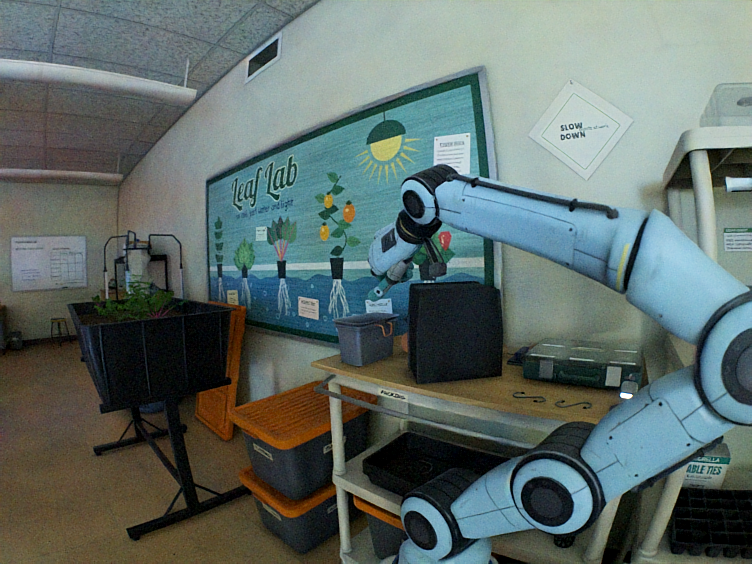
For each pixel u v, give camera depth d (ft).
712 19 1.964
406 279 2.248
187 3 5.316
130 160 14.526
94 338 3.516
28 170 9.916
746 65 1.840
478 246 4.141
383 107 4.971
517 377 2.781
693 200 2.532
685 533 1.453
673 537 1.457
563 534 0.922
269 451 4.021
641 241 0.802
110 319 5.503
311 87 6.104
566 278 3.500
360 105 5.328
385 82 4.976
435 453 3.760
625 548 2.521
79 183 16.688
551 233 1.063
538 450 1.060
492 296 2.829
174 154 11.154
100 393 3.643
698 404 0.653
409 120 4.686
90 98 8.064
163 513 4.394
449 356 2.814
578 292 3.414
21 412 6.703
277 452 3.846
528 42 3.506
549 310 3.637
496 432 4.064
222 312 4.939
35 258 14.750
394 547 3.325
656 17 2.421
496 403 2.296
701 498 1.700
